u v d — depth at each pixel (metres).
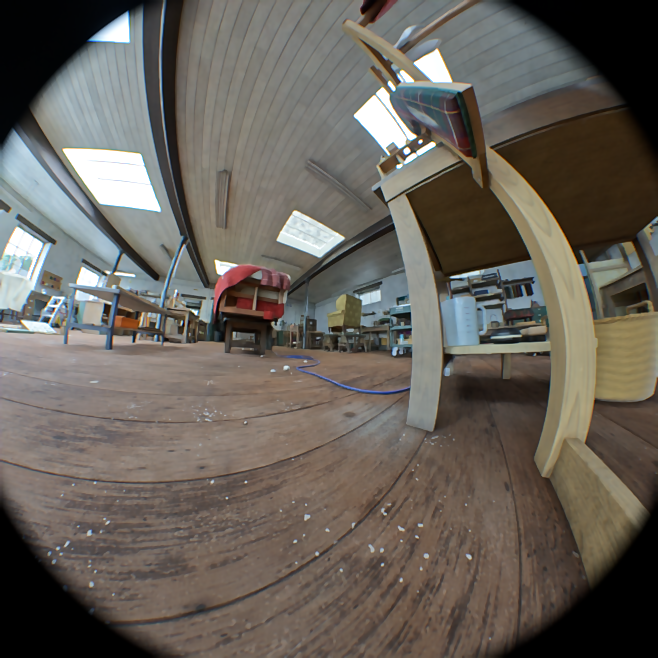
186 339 2.512
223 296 1.300
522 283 1.523
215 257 3.540
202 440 0.153
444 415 0.262
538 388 0.176
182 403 0.243
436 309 0.247
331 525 0.064
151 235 1.722
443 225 0.370
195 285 4.905
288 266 4.548
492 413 0.191
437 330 0.243
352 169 1.412
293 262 4.422
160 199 1.065
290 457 0.172
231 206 1.905
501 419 0.156
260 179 1.490
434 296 0.251
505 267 1.853
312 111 0.574
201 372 0.570
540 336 0.112
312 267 4.768
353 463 0.163
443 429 0.207
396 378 0.732
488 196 0.180
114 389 0.131
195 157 0.745
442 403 0.331
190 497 0.053
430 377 0.242
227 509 0.059
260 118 0.564
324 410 0.372
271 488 0.105
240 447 0.170
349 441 0.225
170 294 4.088
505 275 1.879
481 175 0.094
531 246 0.072
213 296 5.510
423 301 0.272
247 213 2.188
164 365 0.505
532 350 0.107
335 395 0.503
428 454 0.151
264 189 1.706
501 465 0.066
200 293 5.079
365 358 1.965
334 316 3.784
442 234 0.417
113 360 0.275
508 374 0.352
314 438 0.234
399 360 1.596
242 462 0.138
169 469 0.070
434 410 0.218
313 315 9.286
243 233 2.777
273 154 1.104
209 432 0.181
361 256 3.998
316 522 0.067
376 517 0.069
